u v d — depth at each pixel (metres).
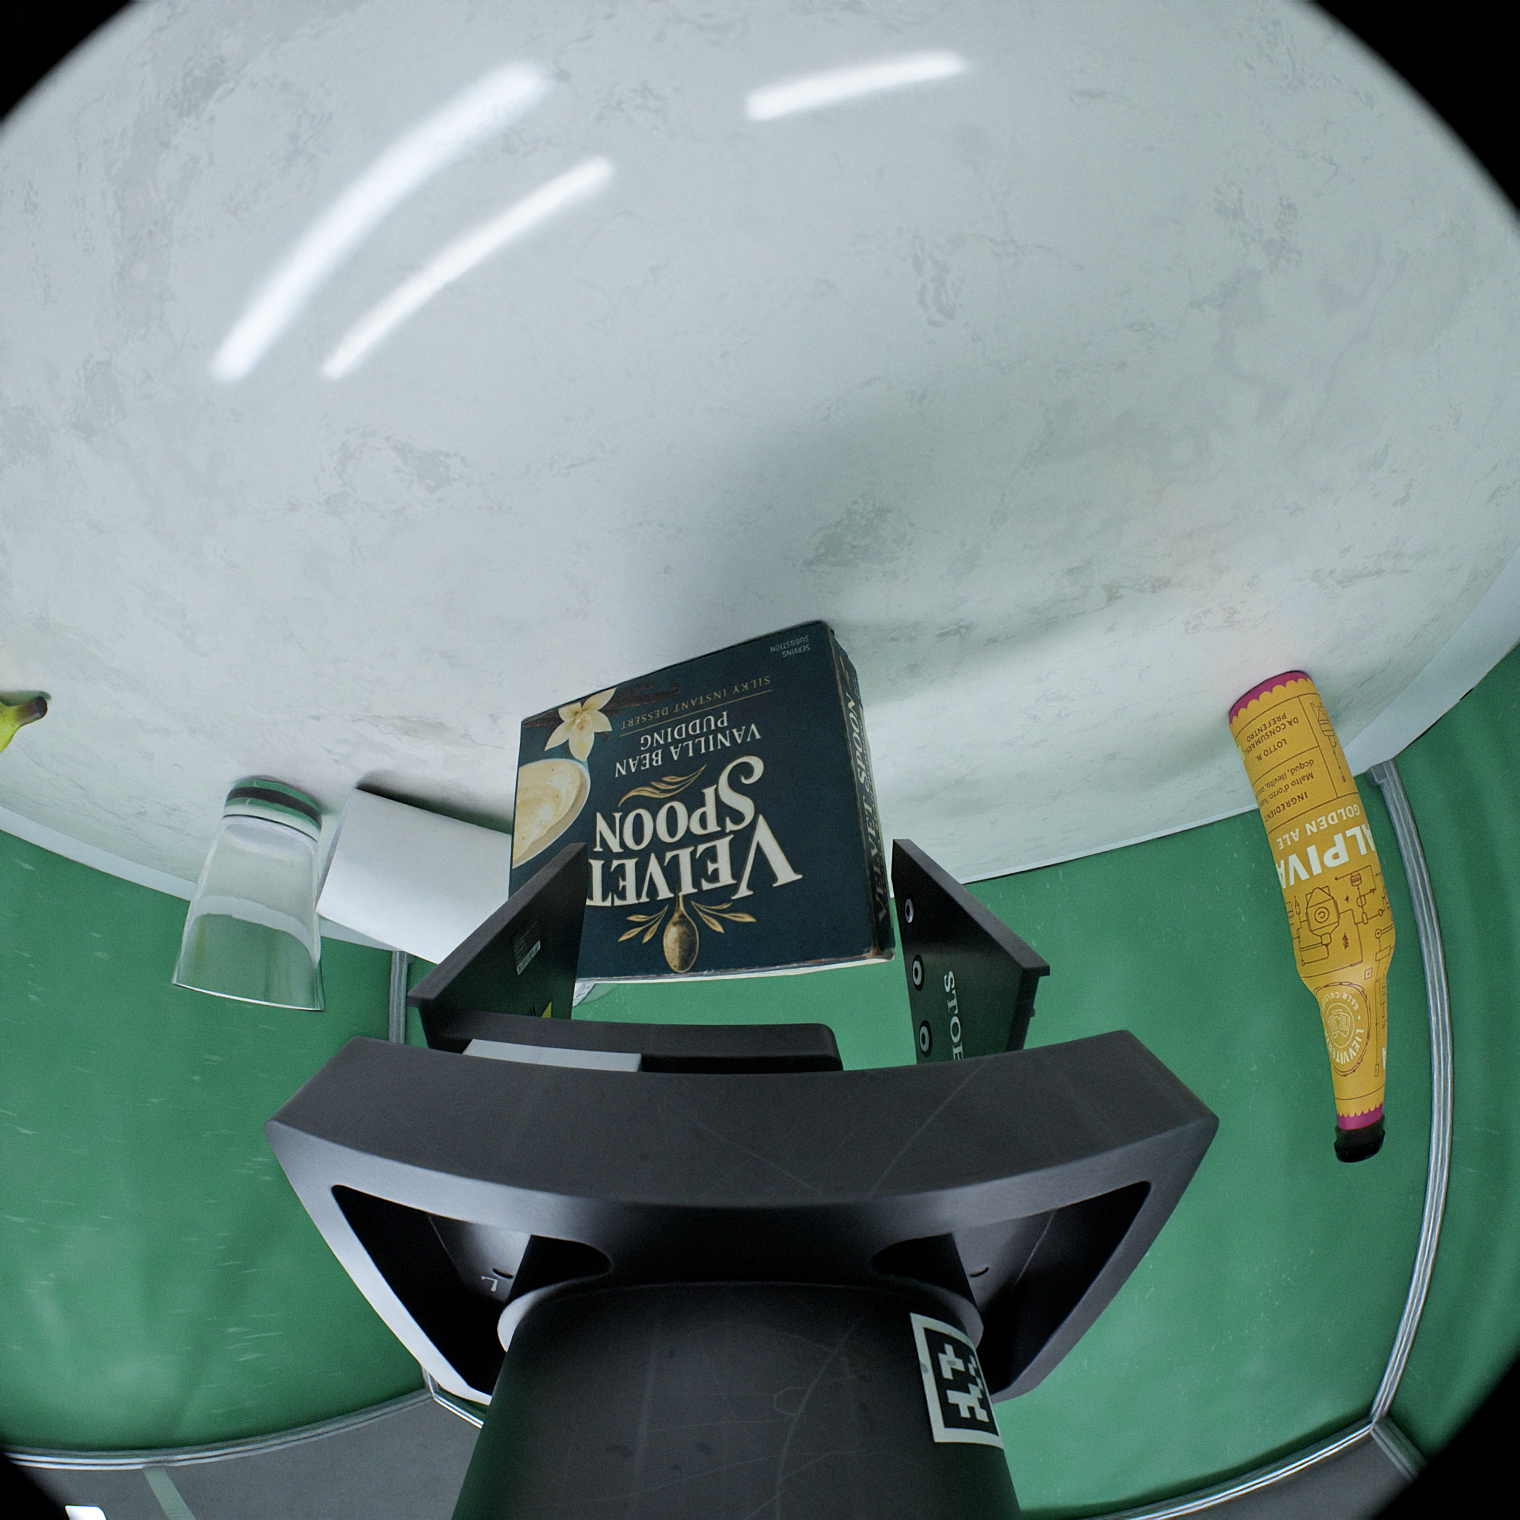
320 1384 0.326
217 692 0.147
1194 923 0.379
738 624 0.150
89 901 0.353
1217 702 0.193
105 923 0.367
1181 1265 0.257
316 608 0.123
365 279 0.053
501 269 0.059
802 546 0.124
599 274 0.063
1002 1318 0.055
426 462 0.092
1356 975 0.118
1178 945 0.380
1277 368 0.057
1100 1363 0.244
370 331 0.063
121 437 0.057
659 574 0.130
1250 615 0.136
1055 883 0.458
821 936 0.120
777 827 0.132
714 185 0.050
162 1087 0.372
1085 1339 0.267
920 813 0.299
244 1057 0.499
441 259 0.055
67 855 0.325
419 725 0.184
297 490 0.089
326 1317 0.407
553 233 0.055
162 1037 0.397
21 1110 0.181
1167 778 0.278
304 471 0.085
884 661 0.168
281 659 0.139
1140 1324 0.246
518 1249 0.055
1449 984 0.184
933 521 0.116
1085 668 0.172
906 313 0.070
